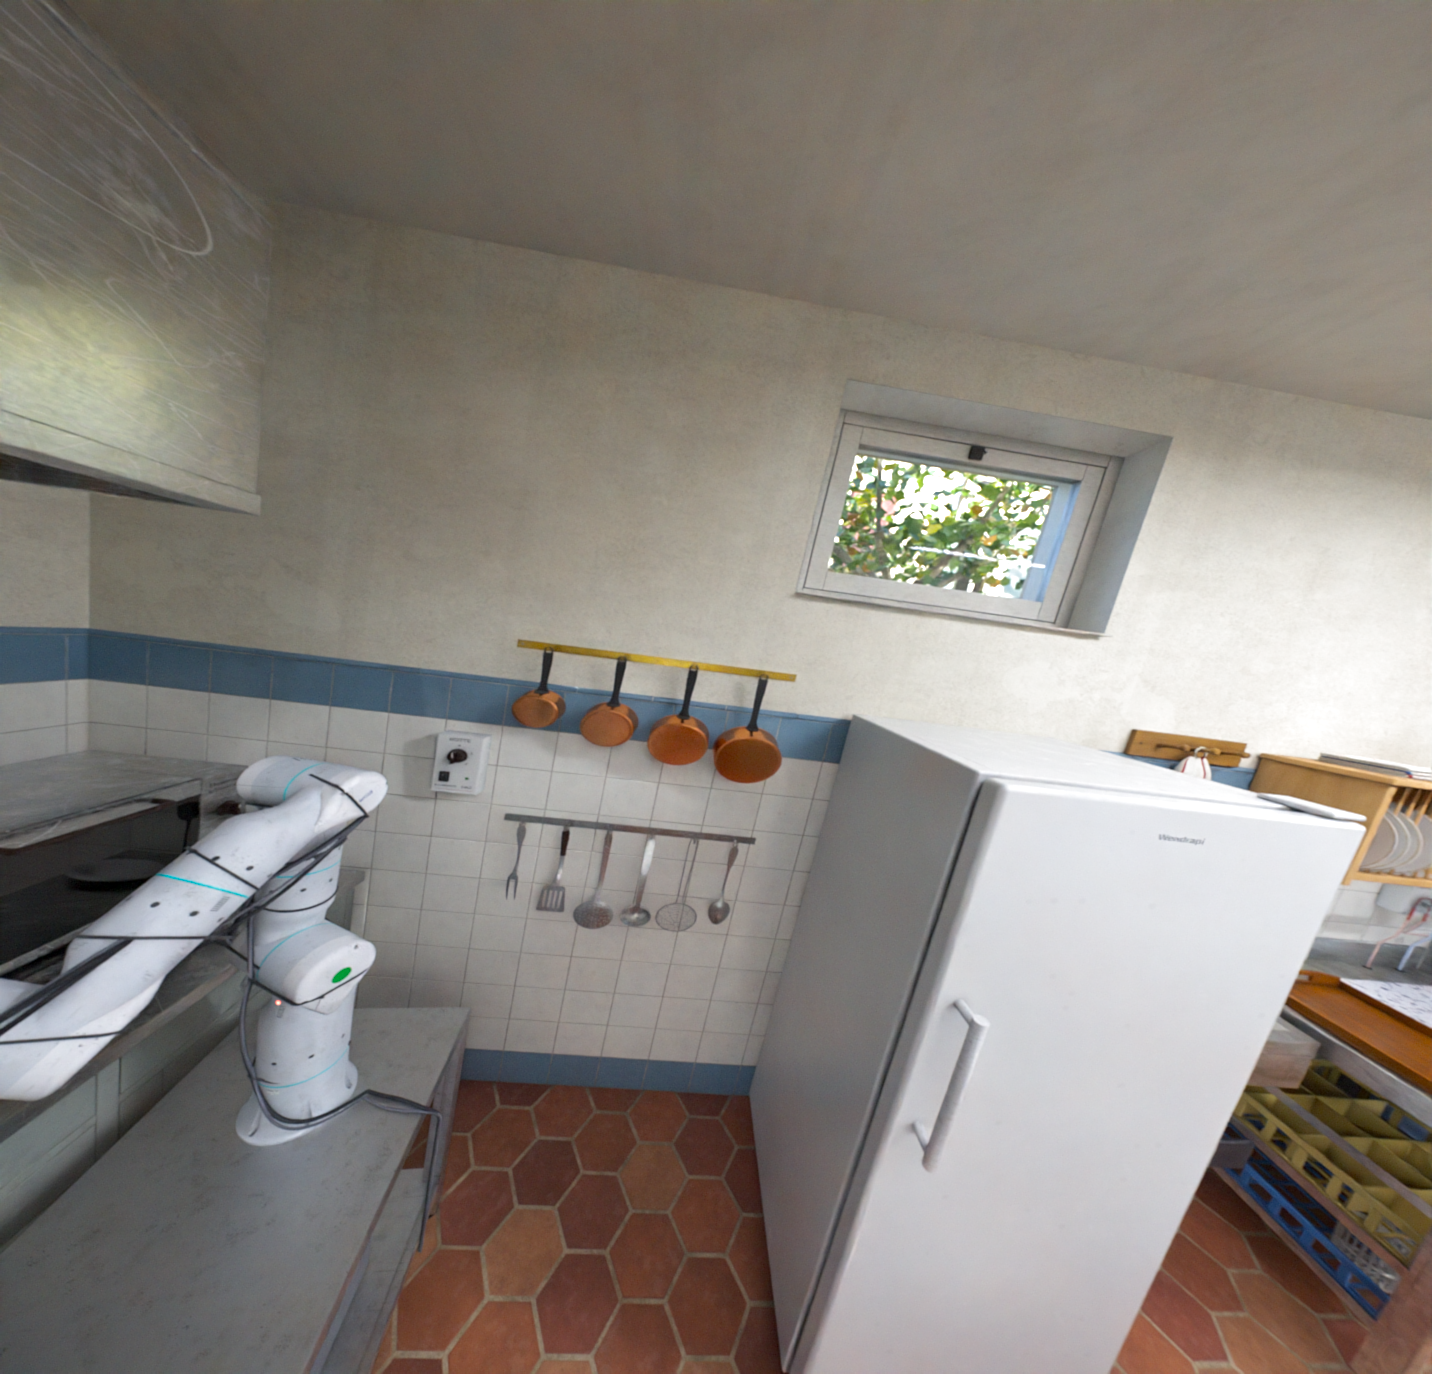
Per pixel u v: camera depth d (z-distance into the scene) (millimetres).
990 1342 870
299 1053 764
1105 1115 792
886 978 872
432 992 1419
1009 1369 885
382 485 1175
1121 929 730
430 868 1350
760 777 1256
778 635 1294
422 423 1156
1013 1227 824
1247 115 683
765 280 1105
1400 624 1389
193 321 501
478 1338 955
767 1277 1105
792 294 1138
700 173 872
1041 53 645
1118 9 595
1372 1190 1136
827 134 780
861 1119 855
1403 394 1206
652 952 1436
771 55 686
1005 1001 741
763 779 1259
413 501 1185
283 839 646
